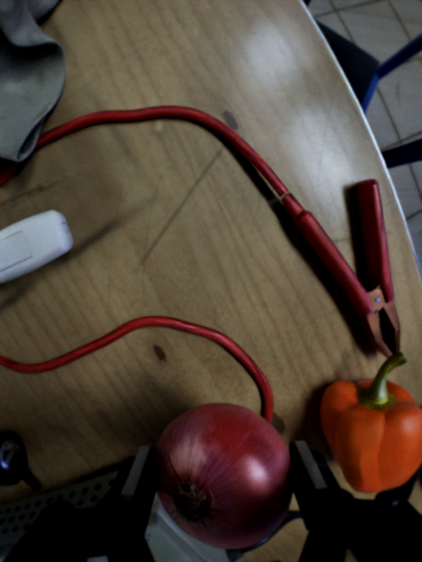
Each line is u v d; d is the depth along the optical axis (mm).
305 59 179
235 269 206
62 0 159
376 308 198
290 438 237
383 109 1031
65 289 200
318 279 211
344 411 193
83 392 217
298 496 114
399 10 940
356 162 196
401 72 1001
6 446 197
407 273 215
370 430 170
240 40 175
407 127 1050
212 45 174
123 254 199
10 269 175
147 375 217
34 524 76
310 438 238
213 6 168
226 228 200
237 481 107
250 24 172
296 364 223
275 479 109
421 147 460
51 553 67
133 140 184
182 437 125
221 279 206
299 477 114
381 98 1023
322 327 218
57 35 164
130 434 226
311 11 936
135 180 190
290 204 185
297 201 185
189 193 194
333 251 185
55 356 210
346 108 188
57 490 221
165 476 122
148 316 204
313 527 74
